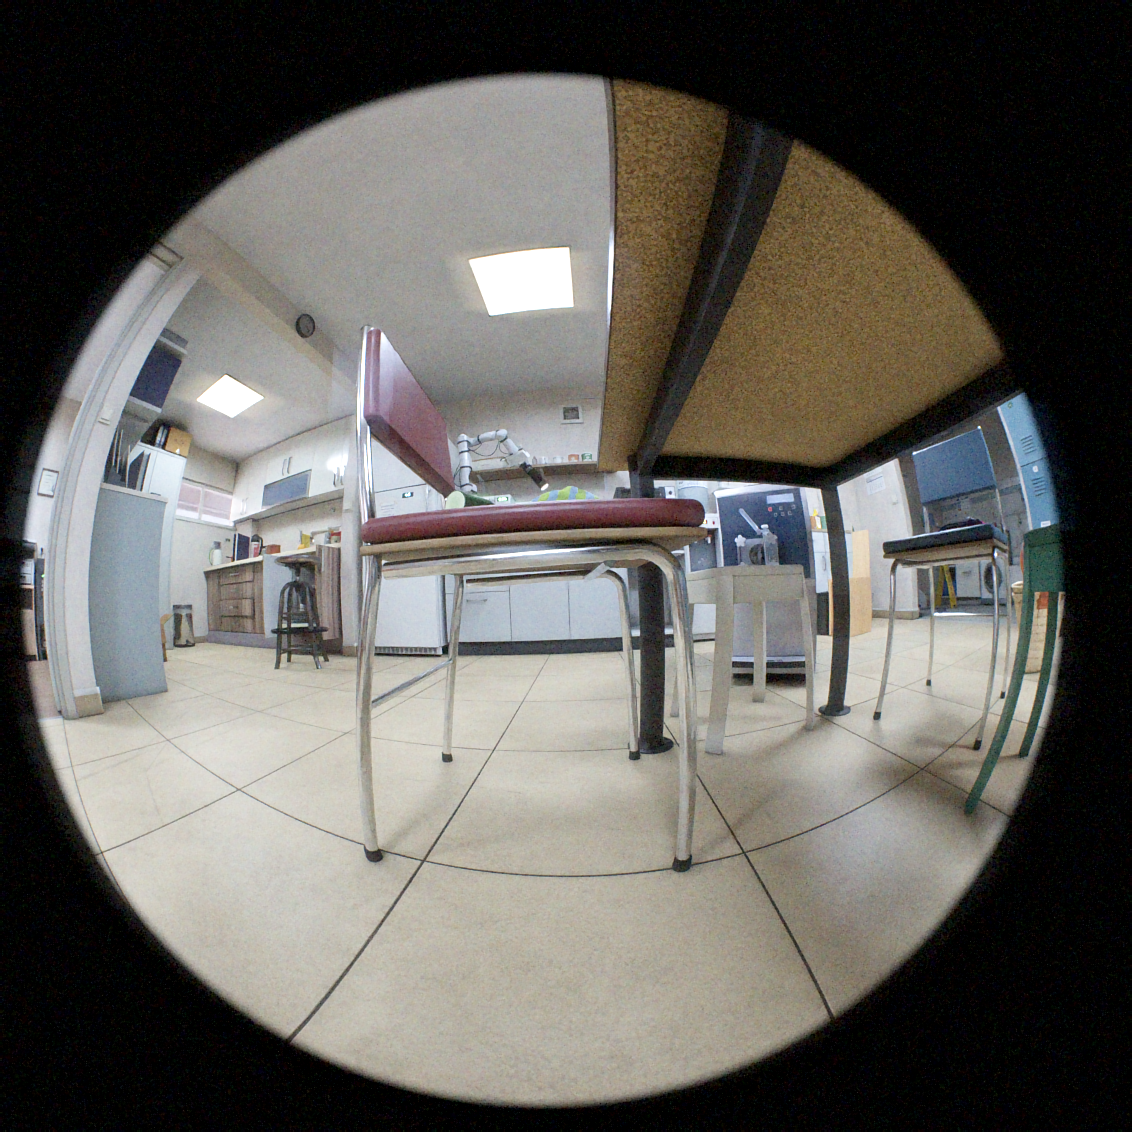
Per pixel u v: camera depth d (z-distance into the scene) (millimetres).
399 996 121
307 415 2773
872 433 474
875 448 504
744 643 1309
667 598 2867
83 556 321
